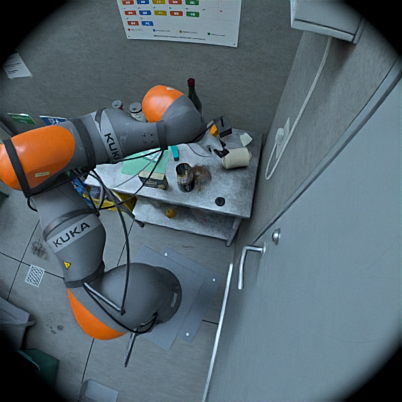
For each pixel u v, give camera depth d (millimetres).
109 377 1289
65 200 491
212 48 726
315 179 352
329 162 304
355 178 227
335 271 229
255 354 456
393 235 153
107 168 995
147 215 1508
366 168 208
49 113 1293
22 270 1575
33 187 450
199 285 909
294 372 255
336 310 207
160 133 531
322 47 397
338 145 276
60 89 1068
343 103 277
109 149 510
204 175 969
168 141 560
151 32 706
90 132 476
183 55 775
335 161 284
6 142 376
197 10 610
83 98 1107
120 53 812
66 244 459
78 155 466
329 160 300
